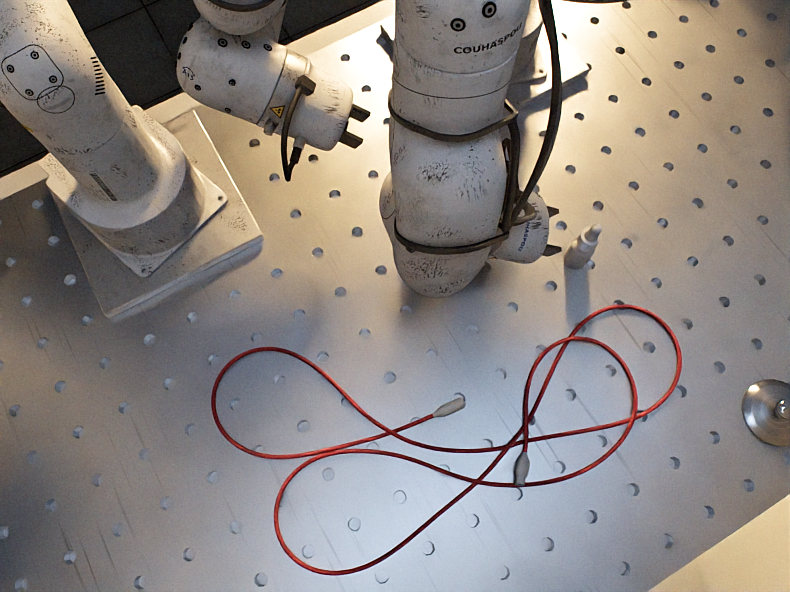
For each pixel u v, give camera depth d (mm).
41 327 678
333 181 731
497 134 444
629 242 708
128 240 644
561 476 620
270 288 689
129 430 642
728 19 801
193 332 674
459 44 355
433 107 403
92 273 682
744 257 696
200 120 760
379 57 787
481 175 422
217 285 691
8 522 614
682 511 611
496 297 684
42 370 662
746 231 706
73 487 624
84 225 696
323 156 742
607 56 784
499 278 691
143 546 606
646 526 607
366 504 616
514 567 597
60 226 716
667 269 692
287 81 572
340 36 801
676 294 683
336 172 735
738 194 721
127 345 670
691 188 724
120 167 567
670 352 662
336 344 668
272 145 747
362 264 697
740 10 806
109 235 638
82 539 608
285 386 655
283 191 727
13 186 737
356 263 698
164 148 644
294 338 671
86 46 478
